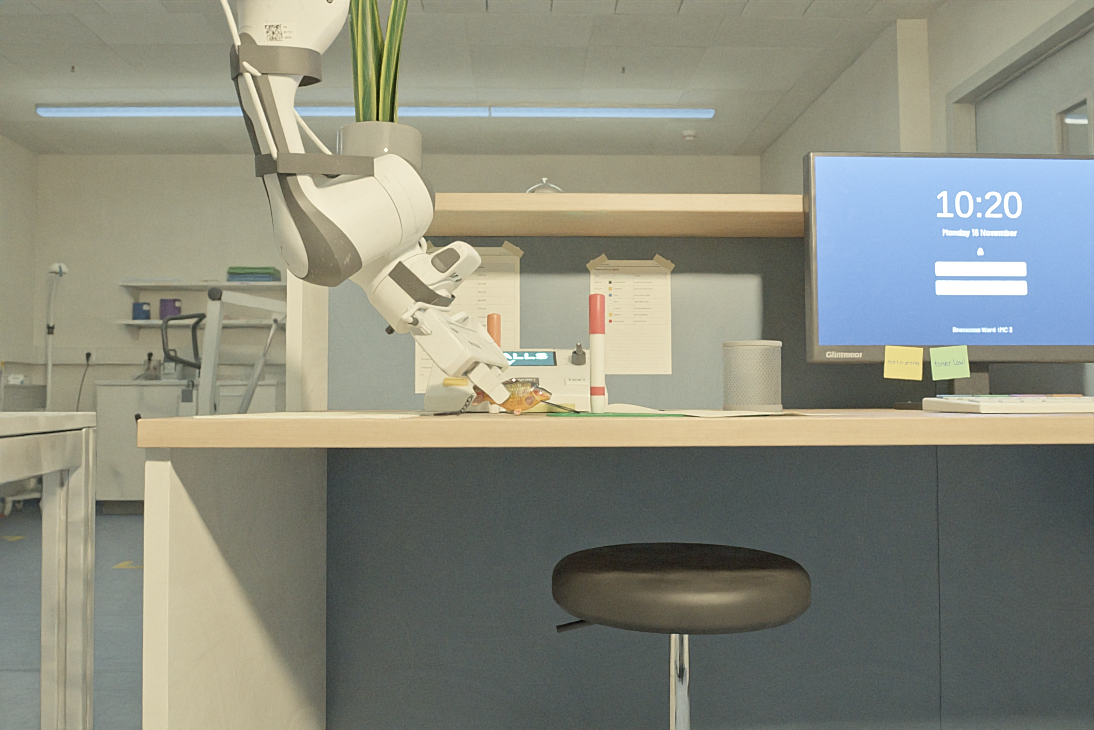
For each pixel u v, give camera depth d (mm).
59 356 6321
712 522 1601
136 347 6338
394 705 1572
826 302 1376
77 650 874
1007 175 1394
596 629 1587
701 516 1601
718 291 1621
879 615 1601
